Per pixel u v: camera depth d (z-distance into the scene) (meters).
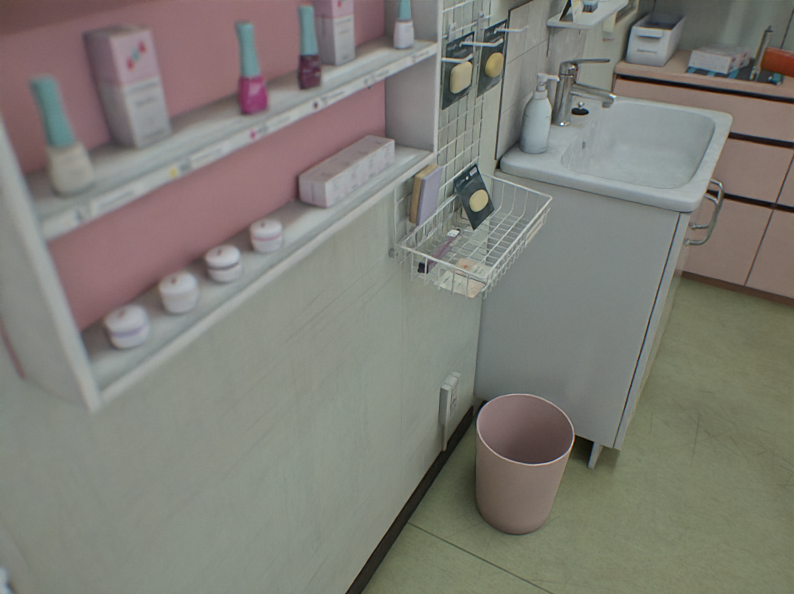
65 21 0.455
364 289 1.006
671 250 1.275
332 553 1.203
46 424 0.550
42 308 0.427
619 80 2.182
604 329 1.444
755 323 2.210
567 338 1.508
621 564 1.453
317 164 0.779
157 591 0.758
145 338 0.528
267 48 0.644
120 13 0.491
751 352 2.080
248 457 0.849
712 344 2.114
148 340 0.533
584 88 1.477
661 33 2.075
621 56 2.218
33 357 0.478
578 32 1.635
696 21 2.279
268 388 0.844
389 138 0.903
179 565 0.782
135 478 0.668
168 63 0.543
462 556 1.469
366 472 1.237
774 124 2.015
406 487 1.485
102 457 0.619
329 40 0.690
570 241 1.376
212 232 0.651
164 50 0.536
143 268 0.584
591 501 1.595
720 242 2.283
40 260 0.405
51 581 0.607
